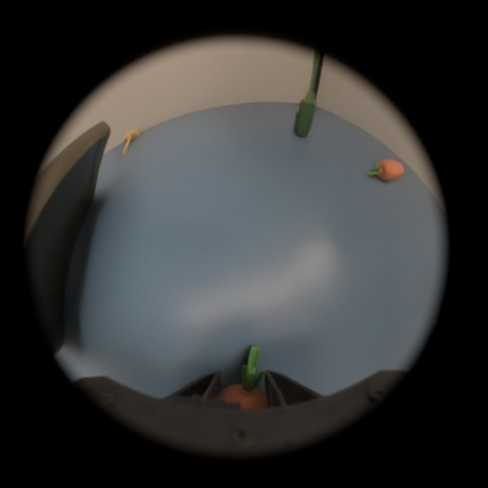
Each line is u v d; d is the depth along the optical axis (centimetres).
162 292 11.1
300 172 16.4
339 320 8.7
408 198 13.7
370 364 6.3
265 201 14.4
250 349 8.4
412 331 6.1
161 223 14.4
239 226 13.2
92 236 15.4
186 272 11.7
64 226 9.2
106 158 33.8
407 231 11.1
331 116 34.6
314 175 16.0
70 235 11.9
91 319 9.9
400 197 13.9
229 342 9.0
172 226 14.0
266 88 37.2
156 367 8.1
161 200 16.2
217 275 11.4
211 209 14.5
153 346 9.0
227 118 30.5
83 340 8.6
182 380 7.7
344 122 31.9
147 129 40.4
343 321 8.6
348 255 10.9
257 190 15.2
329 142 21.3
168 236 13.5
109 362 7.9
